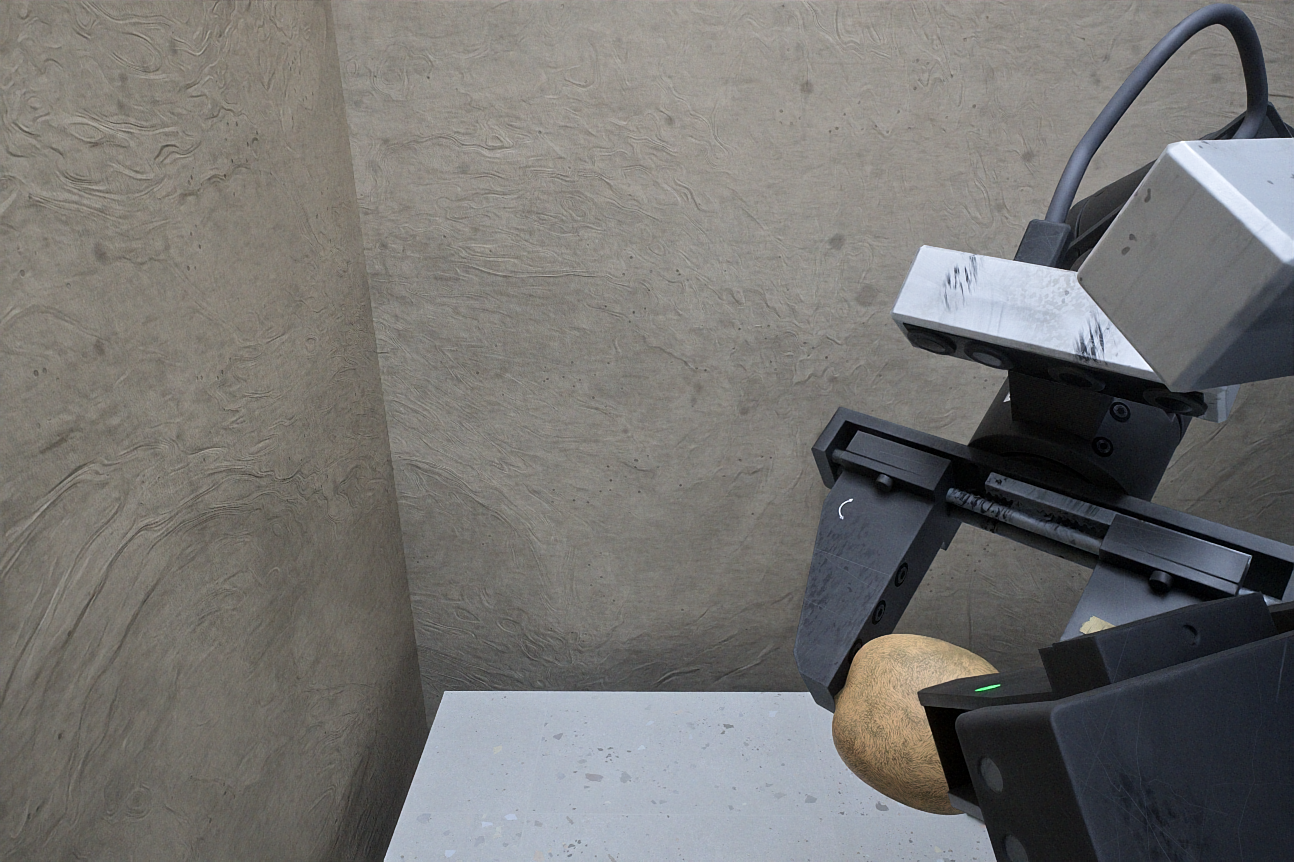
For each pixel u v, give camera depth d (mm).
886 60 610
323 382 587
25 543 317
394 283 675
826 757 669
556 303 678
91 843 351
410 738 776
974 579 758
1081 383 251
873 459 306
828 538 301
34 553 321
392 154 640
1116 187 345
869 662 263
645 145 634
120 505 371
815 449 325
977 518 303
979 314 258
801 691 804
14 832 311
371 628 678
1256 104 293
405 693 763
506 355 694
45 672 326
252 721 486
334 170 609
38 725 323
